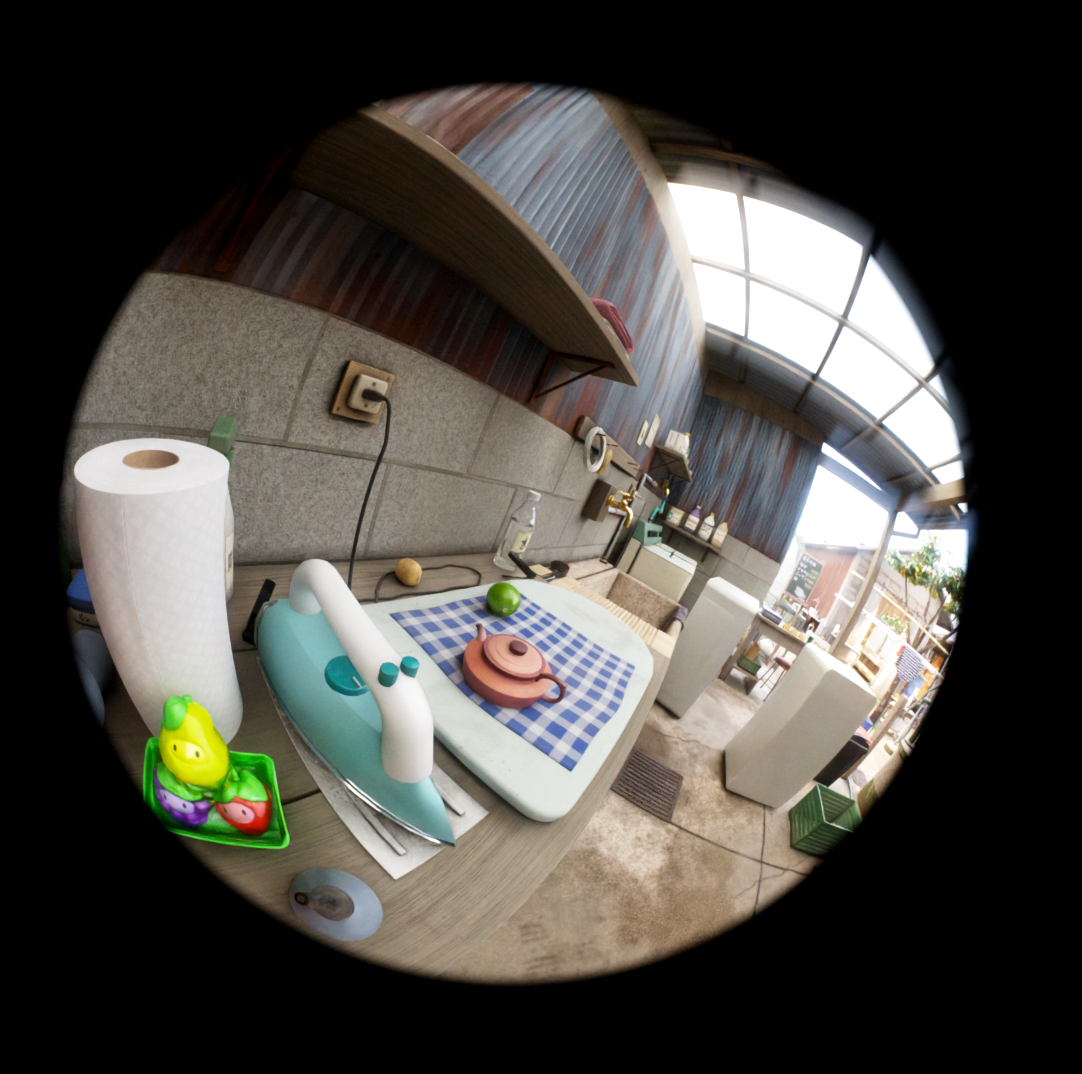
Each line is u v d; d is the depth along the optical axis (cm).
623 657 53.3
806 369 128.0
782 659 216.1
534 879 14.8
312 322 30.3
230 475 31.3
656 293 95.2
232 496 32.7
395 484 55.8
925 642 215.7
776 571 199.0
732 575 222.7
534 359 67.3
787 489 193.3
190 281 13.1
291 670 20.7
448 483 66.1
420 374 48.3
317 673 20.6
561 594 71.9
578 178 40.6
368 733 18.1
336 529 50.0
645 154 44.0
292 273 24.1
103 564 5.6
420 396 50.7
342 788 17.7
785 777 84.4
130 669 7.3
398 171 15.0
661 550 198.9
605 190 48.1
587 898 48.1
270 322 25.7
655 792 101.4
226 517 26.4
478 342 53.9
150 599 8.4
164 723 7.3
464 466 67.3
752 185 35.5
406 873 12.5
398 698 16.3
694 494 243.5
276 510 39.5
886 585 336.1
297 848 10.4
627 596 159.8
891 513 124.8
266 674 23.2
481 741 26.7
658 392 140.1
